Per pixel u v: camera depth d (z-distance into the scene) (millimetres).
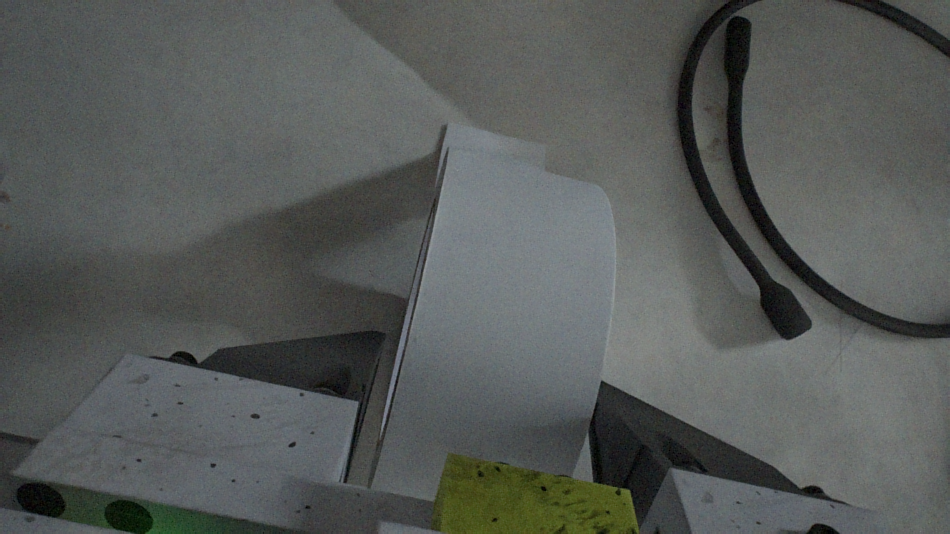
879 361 300
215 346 253
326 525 93
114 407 104
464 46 315
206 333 254
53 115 271
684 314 291
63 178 263
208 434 104
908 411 294
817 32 357
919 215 330
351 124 292
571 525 90
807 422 284
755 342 292
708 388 282
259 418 110
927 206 332
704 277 298
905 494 282
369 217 280
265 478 98
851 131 339
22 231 254
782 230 313
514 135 305
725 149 322
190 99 283
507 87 312
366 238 277
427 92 304
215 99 285
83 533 84
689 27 343
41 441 94
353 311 266
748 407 282
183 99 282
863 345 301
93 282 253
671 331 287
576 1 335
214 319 256
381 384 259
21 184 260
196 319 255
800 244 312
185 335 252
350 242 275
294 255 269
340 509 96
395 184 287
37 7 284
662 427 155
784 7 358
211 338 254
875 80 353
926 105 353
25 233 254
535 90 314
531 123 308
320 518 94
